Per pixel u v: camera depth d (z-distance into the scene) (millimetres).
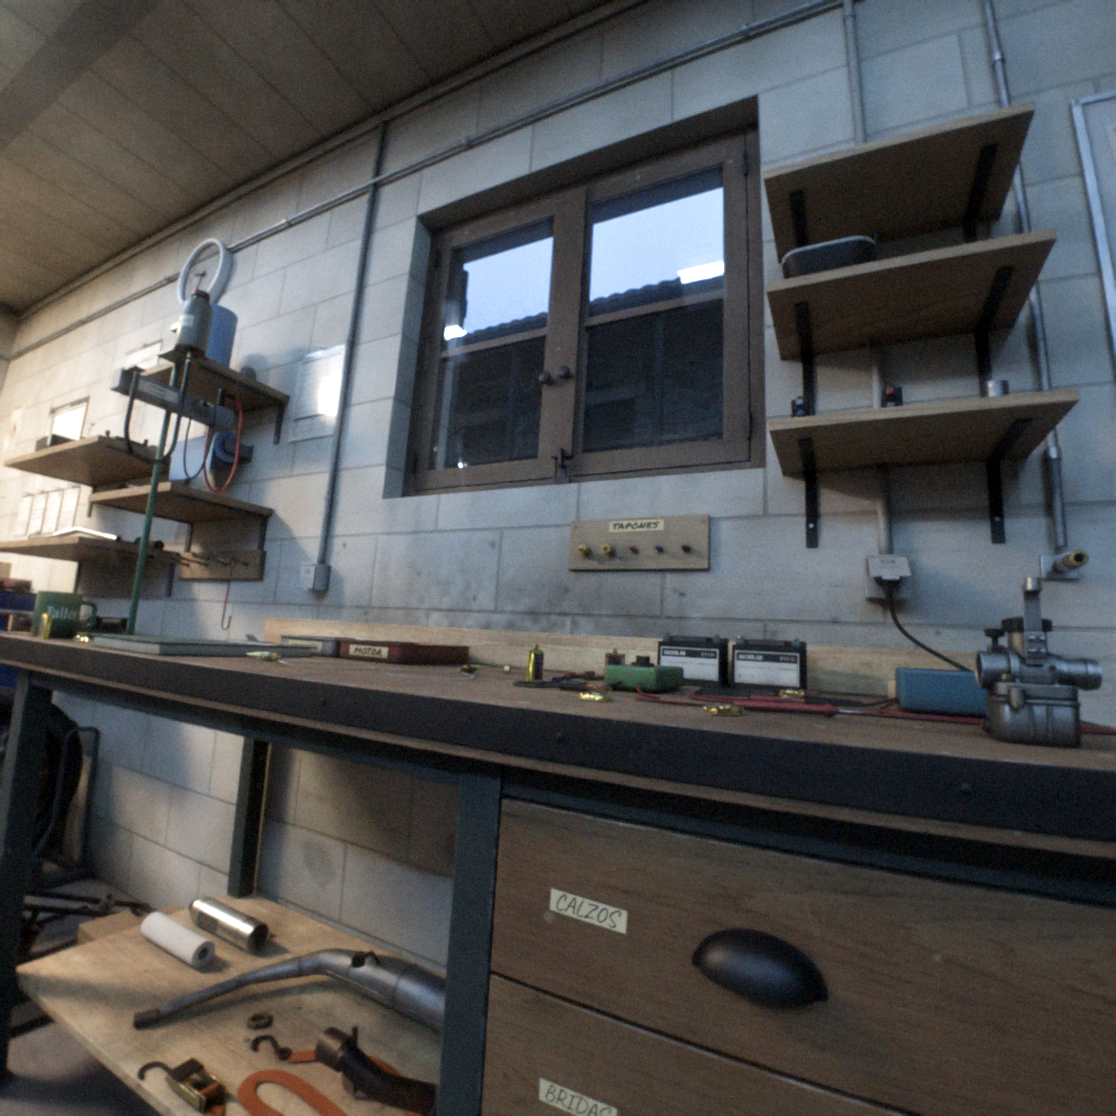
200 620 1835
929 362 988
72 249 2630
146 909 1688
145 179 2185
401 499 1510
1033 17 990
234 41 1625
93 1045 885
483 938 540
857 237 1051
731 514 1106
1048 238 730
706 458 1220
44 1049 1087
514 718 517
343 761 1451
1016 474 901
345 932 1359
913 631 933
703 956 440
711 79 1294
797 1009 413
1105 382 863
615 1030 470
